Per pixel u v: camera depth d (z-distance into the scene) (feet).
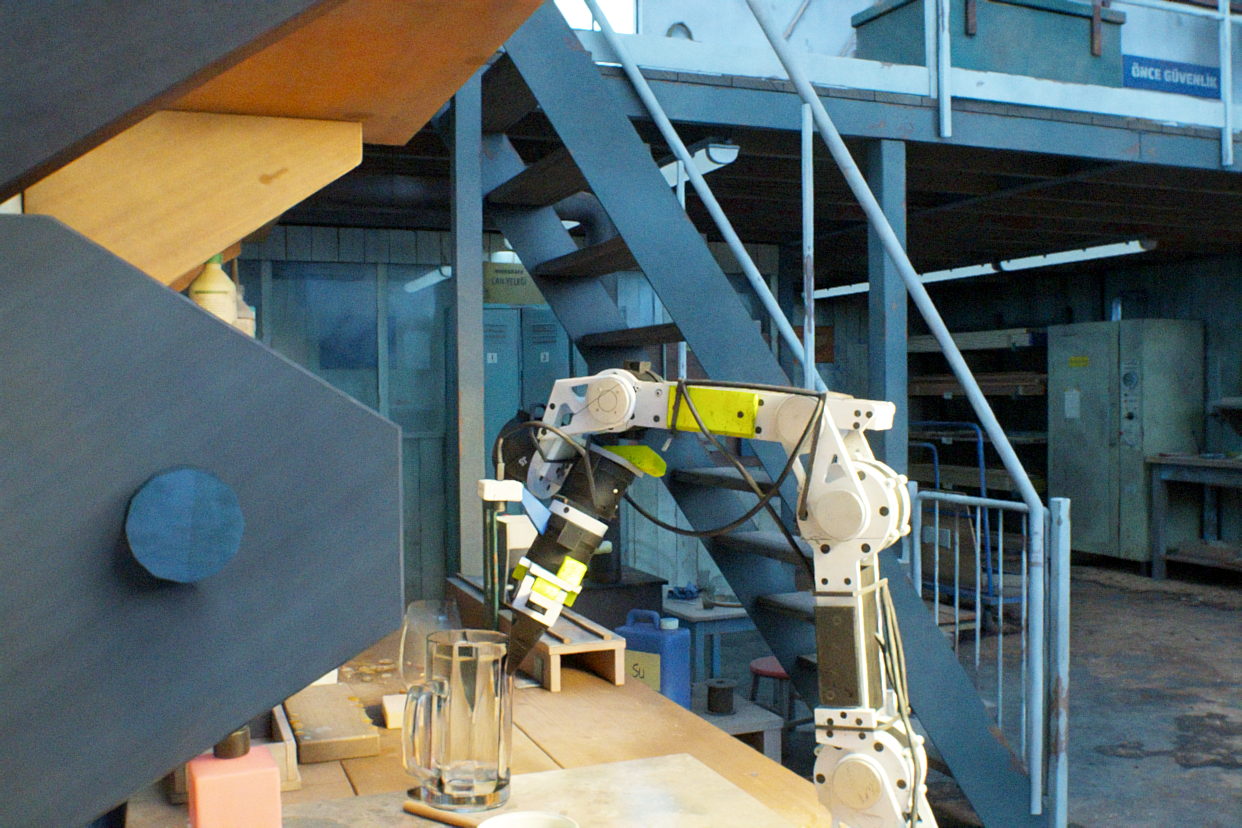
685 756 4.956
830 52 36.013
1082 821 11.440
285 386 0.916
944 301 35.052
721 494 12.464
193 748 0.895
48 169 0.994
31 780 0.852
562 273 11.519
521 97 10.135
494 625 6.969
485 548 7.130
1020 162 15.627
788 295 23.280
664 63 12.306
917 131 13.442
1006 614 22.065
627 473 3.612
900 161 13.381
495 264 19.792
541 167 9.873
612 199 9.184
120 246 2.734
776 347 23.255
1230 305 25.461
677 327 9.424
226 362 0.900
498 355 19.689
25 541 0.849
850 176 9.952
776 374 9.745
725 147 13.048
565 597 3.595
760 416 3.310
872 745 3.181
